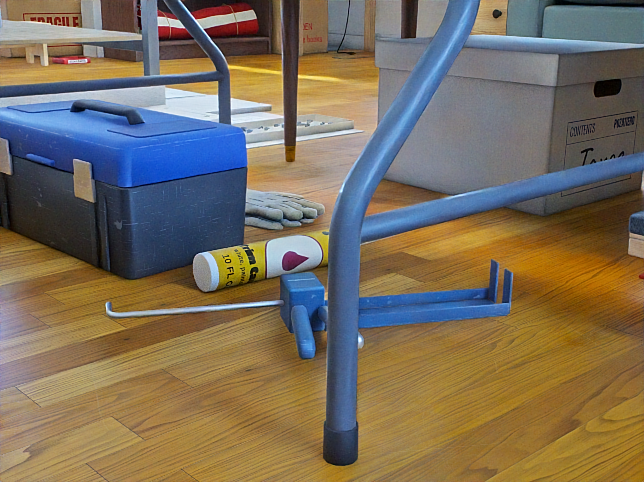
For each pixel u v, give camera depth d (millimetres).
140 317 1010
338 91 3080
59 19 4249
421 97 675
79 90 1541
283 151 1994
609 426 775
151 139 1111
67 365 883
